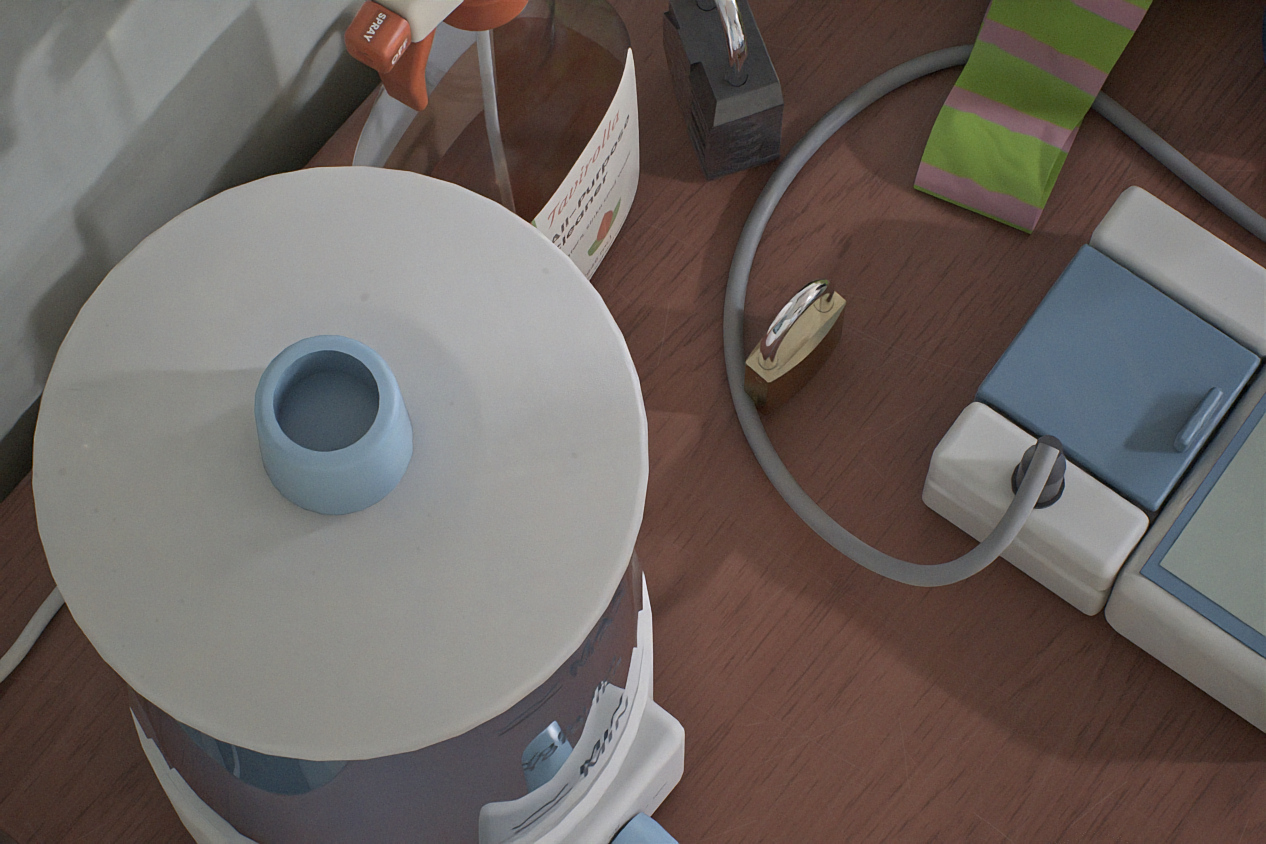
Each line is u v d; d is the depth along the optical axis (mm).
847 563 1224
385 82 1036
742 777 1199
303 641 940
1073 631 1215
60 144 1138
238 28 1201
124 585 948
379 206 985
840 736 1203
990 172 1254
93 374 969
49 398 968
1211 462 1181
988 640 1214
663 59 1287
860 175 1271
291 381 939
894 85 1277
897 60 1286
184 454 955
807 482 1233
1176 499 1178
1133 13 1246
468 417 958
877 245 1262
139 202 1224
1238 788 1196
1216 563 1167
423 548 946
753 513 1230
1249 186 1269
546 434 959
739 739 1203
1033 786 1197
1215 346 1194
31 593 1222
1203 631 1162
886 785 1198
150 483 954
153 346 969
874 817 1194
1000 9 1262
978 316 1253
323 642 940
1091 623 1216
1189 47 1287
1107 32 1254
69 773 1201
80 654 1214
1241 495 1175
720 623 1217
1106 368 1191
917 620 1217
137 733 1205
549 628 945
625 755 1127
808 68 1285
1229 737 1202
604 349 971
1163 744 1202
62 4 1074
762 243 1263
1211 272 1202
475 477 952
